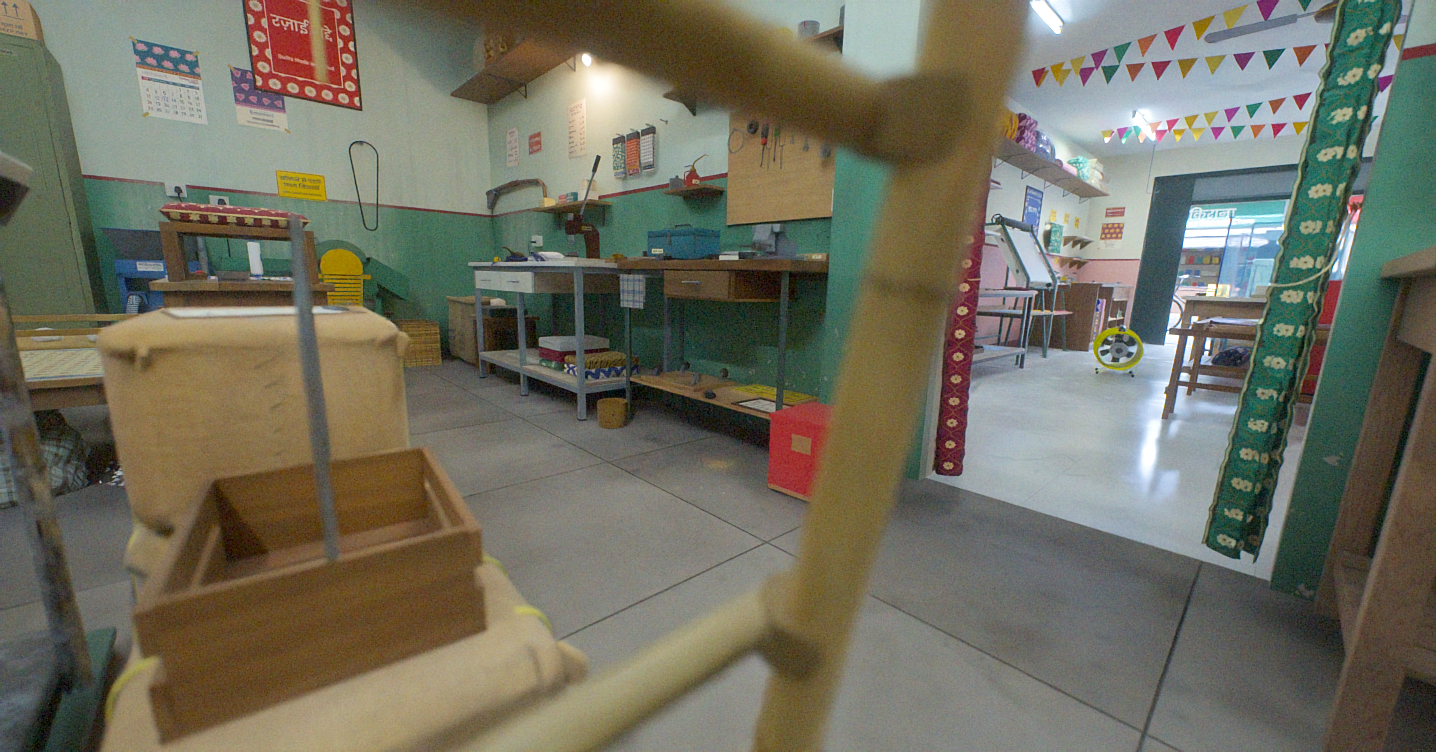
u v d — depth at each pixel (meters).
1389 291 1.217
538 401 3.280
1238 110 5.750
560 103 3.874
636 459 2.287
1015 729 0.945
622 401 2.847
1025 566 1.498
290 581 0.477
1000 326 6.280
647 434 2.655
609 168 3.501
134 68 3.407
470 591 0.577
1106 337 4.831
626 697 0.253
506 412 2.999
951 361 1.974
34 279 2.964
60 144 2.953
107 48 3.321
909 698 1.009
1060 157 6.911
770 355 2.640
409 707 0.497
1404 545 0.819
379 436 0.879
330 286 2.062
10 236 2.887
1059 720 0.967
